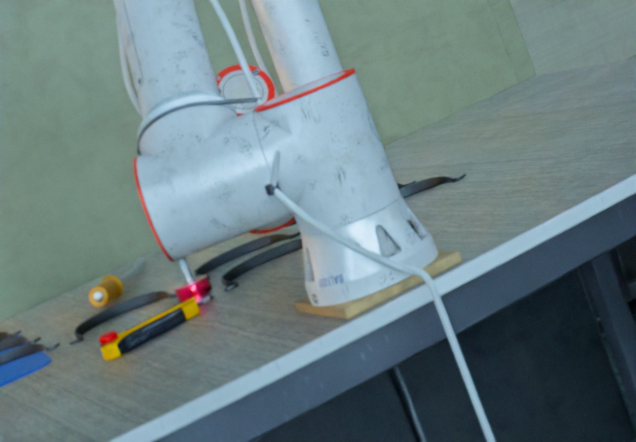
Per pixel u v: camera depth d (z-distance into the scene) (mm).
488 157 2241
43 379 1830
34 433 1551
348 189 1587
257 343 1602
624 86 2409
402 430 2981
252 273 2032
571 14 4271
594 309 4260
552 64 4227
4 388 1862
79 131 2671
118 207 2691
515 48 3107
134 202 2706
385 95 2957
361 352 1554
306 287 1630
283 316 1689
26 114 2628
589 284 2983
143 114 1660
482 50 3066
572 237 1687
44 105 2645
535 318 3124
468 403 3033
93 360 1836
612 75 2584
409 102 2979
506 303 1640
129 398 1560
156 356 1724
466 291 1619
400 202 1630
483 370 3056
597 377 3180
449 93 3022
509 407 3075
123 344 1804
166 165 1587
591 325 3185
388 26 2974
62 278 2628
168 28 1681
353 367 1548
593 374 3176
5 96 2613
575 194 1742
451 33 3037
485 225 1766
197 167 1580
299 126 1581
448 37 3033
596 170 1832
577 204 1685
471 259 1618
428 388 2995
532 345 3115
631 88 2361
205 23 2800
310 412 2895
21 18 2640
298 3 1815
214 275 2130
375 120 2942
